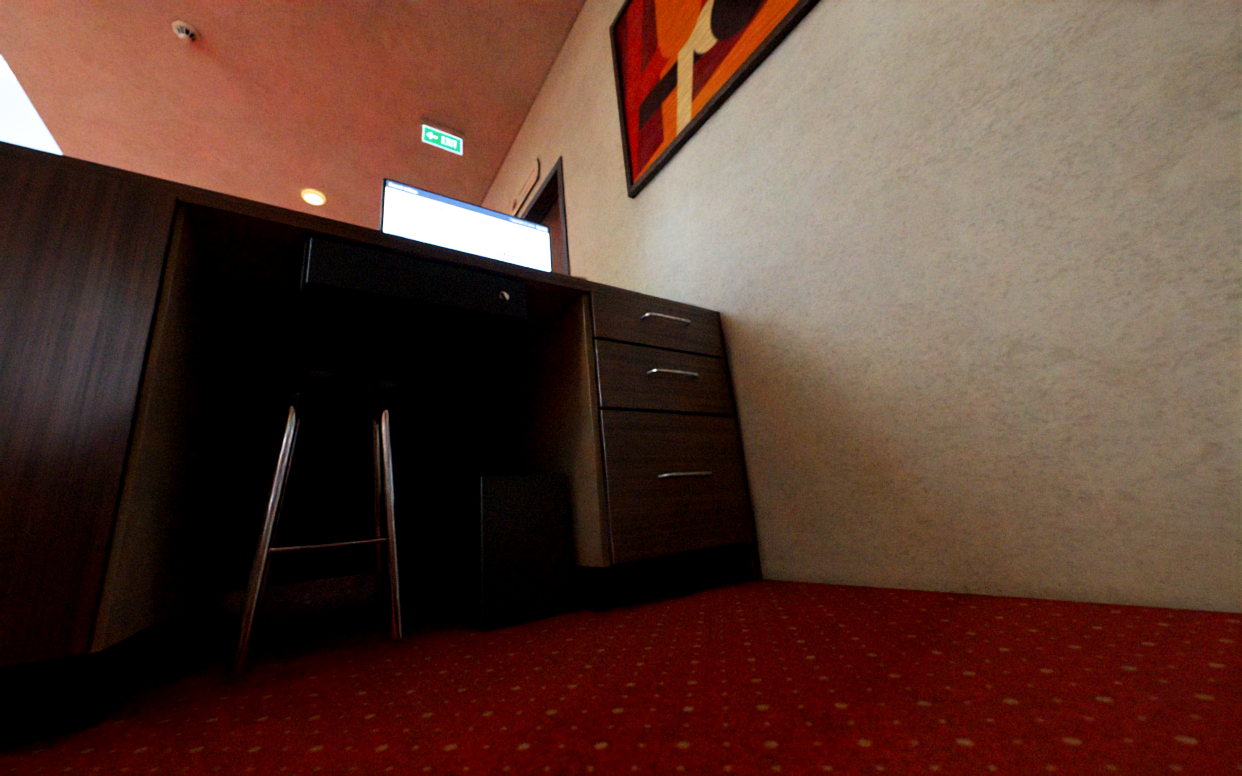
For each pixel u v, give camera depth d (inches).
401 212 52.90
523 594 37.28
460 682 23.68
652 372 43.83
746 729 15.84
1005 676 18.08
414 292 34.74
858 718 15.85
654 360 45.54
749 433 49.50
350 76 103.26
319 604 49.89
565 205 93.64
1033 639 21.89
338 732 18.89
